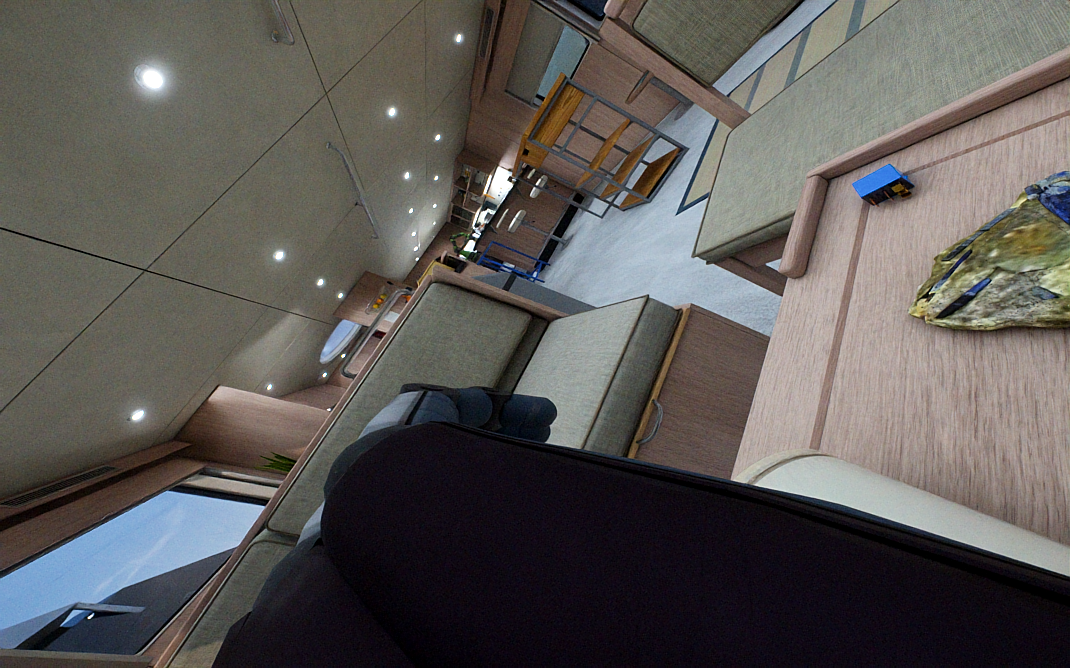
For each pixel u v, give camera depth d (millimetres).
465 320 1067
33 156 851
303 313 2955
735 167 555
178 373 1872
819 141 407
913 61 351
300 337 3220
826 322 226
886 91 360
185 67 1042
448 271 995
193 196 1323
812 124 439
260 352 2637
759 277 535
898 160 247
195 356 1922
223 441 2290
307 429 2457
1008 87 195
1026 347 144
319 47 1457
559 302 1487
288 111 1506
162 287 1440
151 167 1121
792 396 219
